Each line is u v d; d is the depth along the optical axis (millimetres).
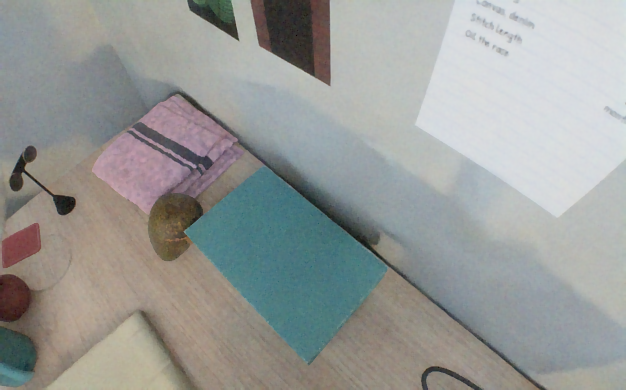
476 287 341
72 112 855
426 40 198
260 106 430
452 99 212
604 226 186
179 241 426
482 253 297
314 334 347
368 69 250
